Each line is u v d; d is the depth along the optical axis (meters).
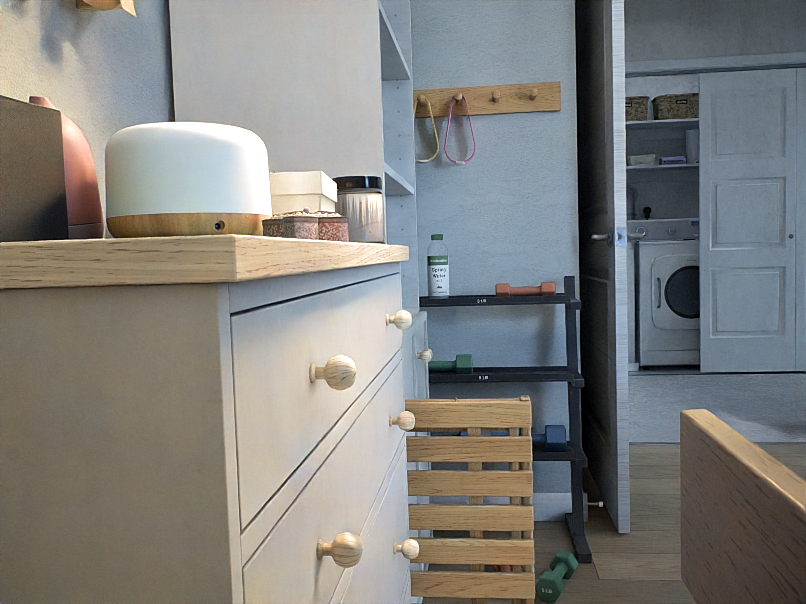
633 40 4.979
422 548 1.334
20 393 0.407
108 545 0.408
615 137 2.214
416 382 1.750
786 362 5.046
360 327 0.832
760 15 4.879
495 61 2.387
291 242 0.488
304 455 0.566
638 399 4.366
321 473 0.621
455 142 2.420
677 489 2.738
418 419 1.318
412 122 2.048
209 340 0.393
